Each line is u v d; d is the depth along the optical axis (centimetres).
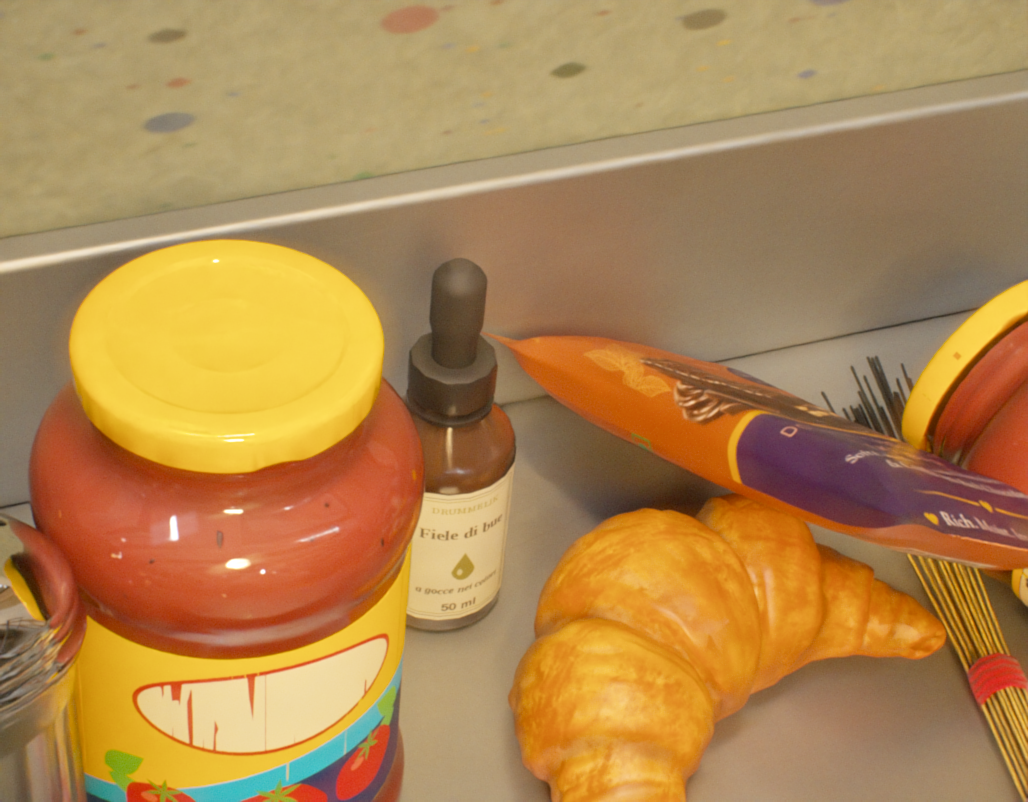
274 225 62.5
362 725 51.9
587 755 56.5
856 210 70.8
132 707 49.6
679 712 56.7
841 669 63.7
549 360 65.4
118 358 46.5
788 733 61.8
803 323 73.4
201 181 62.8
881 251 72.5
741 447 58.8
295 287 48.7
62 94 59.2
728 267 70.4
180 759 50.3
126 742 50.6
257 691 48.8
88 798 53.3
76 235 61.1
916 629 61.9
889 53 69.4
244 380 46.3
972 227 73.4
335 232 63.4
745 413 59.4
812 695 62.9
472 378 58.2
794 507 57.3
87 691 50.4
